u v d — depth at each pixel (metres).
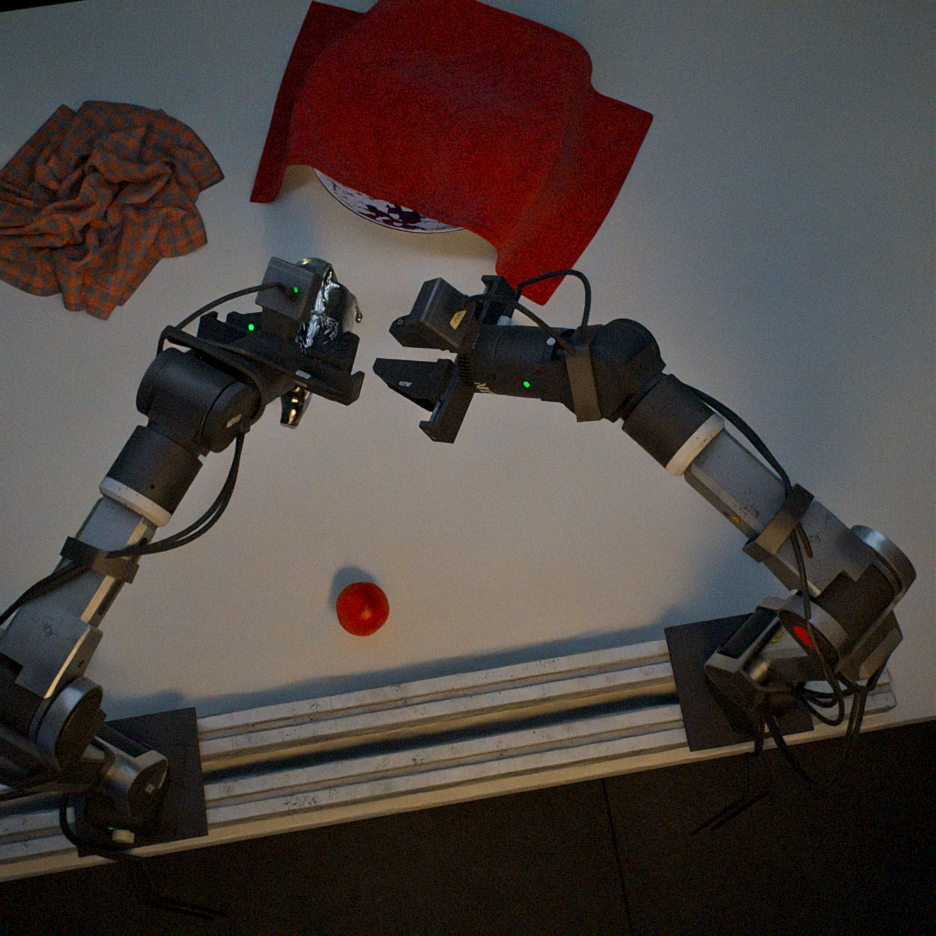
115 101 1.813
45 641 1.084
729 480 1.122
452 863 2.221
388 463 1.655
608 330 1.151
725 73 1.825
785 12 1.855
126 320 1.714
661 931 2.188
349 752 1.548
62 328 1.711
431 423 1.204
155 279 1.732
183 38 1.843
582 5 1.859
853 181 1.774
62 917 2.196
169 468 1.109
